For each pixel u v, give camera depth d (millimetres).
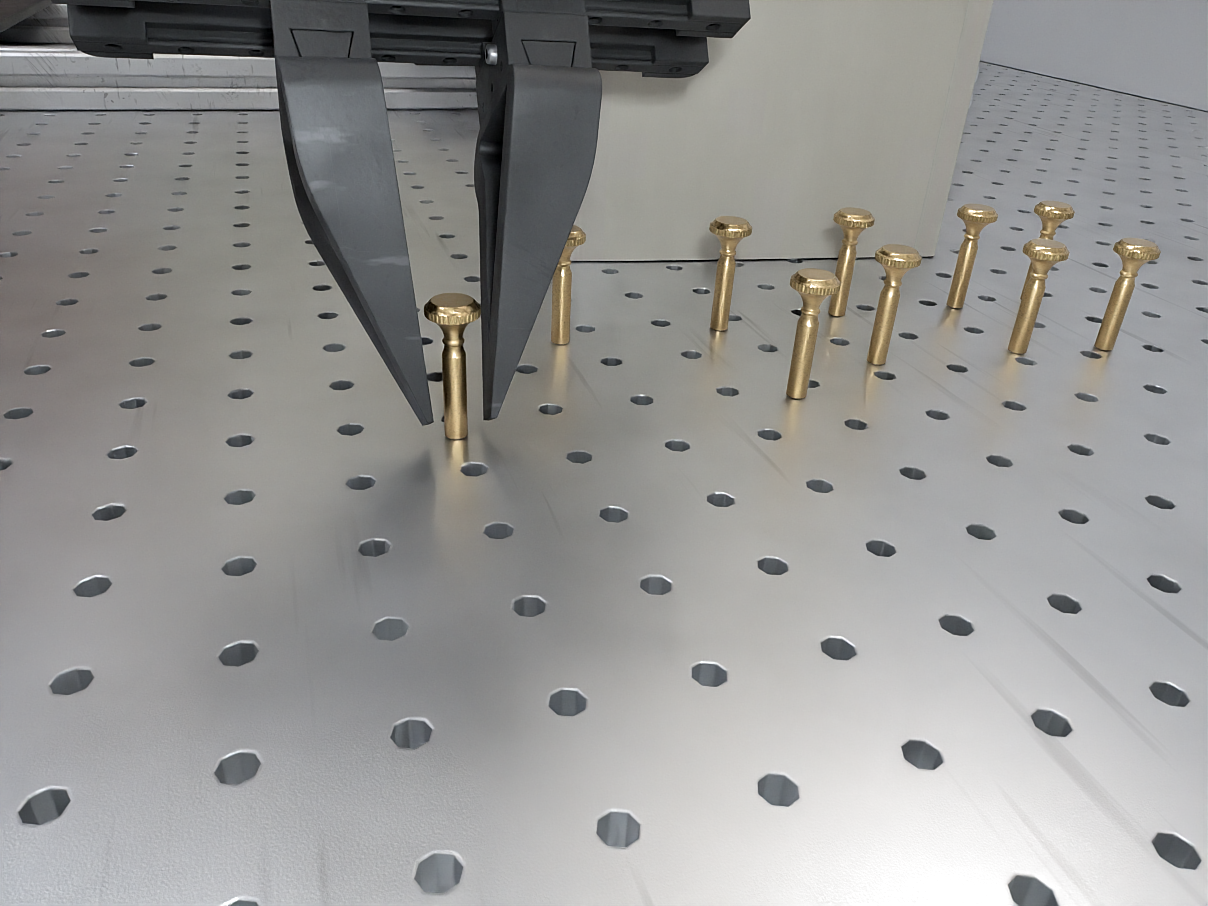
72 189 395
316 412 234
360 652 160
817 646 167
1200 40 765
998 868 129
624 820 135
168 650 158
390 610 170
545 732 146
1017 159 556
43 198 386
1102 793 142
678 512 203
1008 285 350
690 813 134
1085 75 876
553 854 127
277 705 148
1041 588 186
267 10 214
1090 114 722
